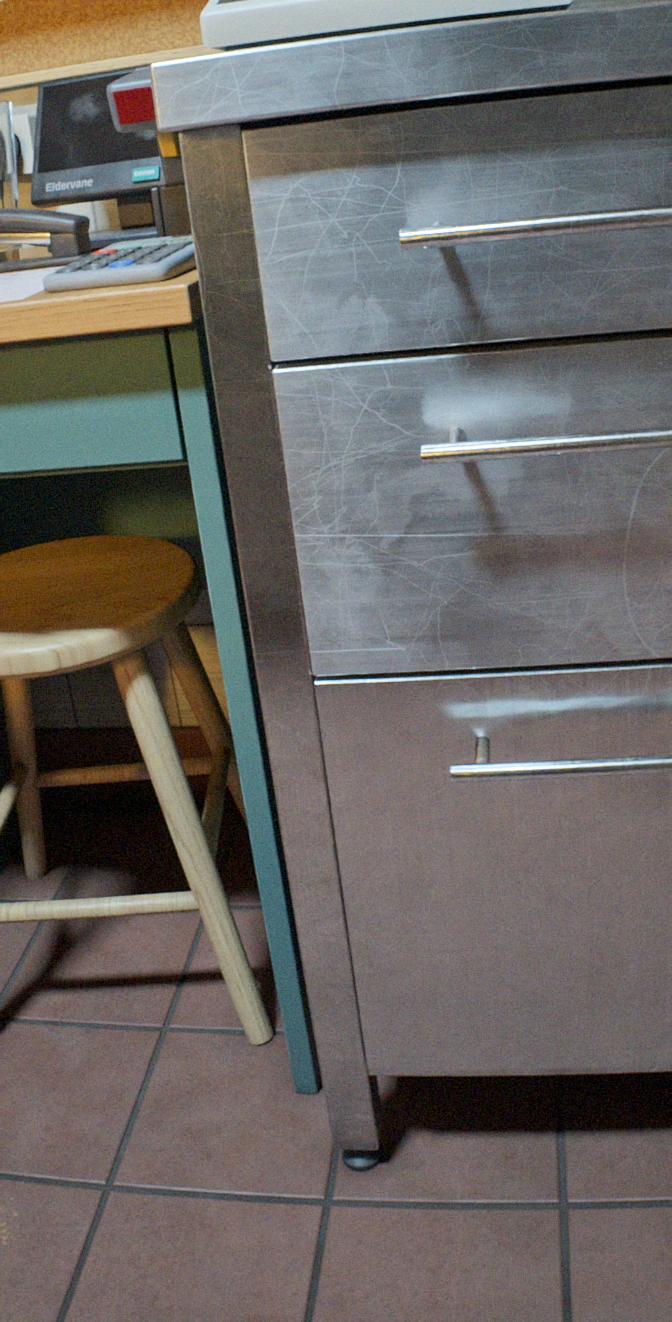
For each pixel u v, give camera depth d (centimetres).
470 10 64.8
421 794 76.5
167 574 110.2
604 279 64.9
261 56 62.0
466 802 76.2
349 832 78.2
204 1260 82.7
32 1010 113.7
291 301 67.8
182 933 124.2
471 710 74.1
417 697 74.4
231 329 69.9
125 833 144.8
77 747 151.2
